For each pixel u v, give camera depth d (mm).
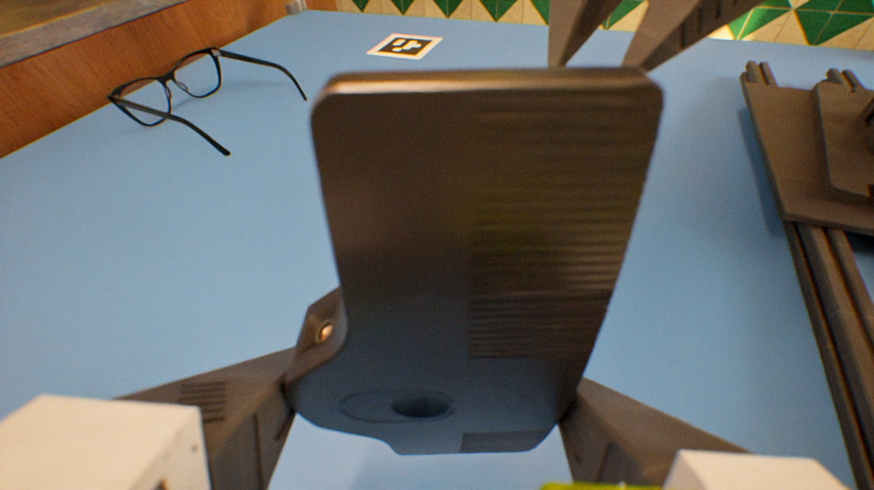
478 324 71
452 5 2112
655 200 290
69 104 507
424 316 69
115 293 254
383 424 99
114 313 243
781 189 252
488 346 75
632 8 1798
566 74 51
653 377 196
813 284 220
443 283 65
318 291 246
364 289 65
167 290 254
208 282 257
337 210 57
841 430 174
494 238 60
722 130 352
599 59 477
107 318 240
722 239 259
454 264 63
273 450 85
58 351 225
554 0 105
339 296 90
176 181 341
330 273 257
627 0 1784
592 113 51
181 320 236
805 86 402
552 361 79
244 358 216
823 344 198
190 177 344
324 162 53
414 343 74
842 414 175
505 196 57
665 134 352
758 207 279
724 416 181
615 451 76
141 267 270
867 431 160
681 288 233
